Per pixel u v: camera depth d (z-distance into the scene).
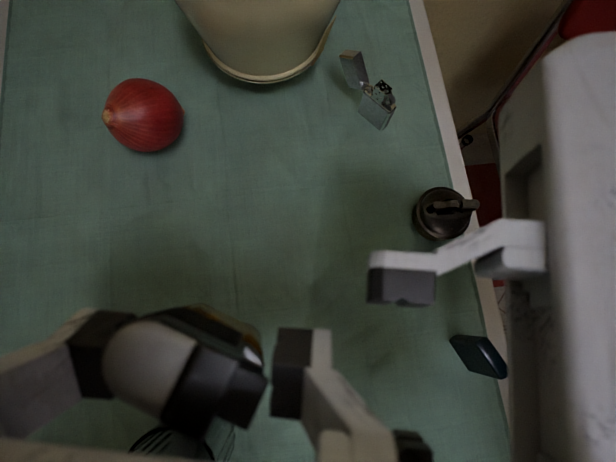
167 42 0.426
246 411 0.084
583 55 0.099
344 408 0.071
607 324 0.083
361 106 0.394
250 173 0.391
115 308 0.356
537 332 0.110
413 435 0.101
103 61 0.418
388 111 0.368
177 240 0.373
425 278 0.099
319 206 0.385
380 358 0.351
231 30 0.282
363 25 0.438
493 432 0.339
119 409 0.335
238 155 0.395
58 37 0.424
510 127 0.121
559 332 0.088
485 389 0.347
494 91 0.871
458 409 0.343
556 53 0.102
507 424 0.341
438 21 0.630
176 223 0.377
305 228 0.379
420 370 0.350
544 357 0.106
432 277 0.099
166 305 0.358
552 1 0.614
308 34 0.307
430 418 0.340
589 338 0.083
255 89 0.414
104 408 0.335
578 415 0.081
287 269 0.369
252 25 0.275
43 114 0.401
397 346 0.354
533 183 0.118
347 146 0.401
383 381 0.347
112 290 0.360
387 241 0.378
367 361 0.350
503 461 0.333
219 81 0.415
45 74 0.413
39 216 0.375
